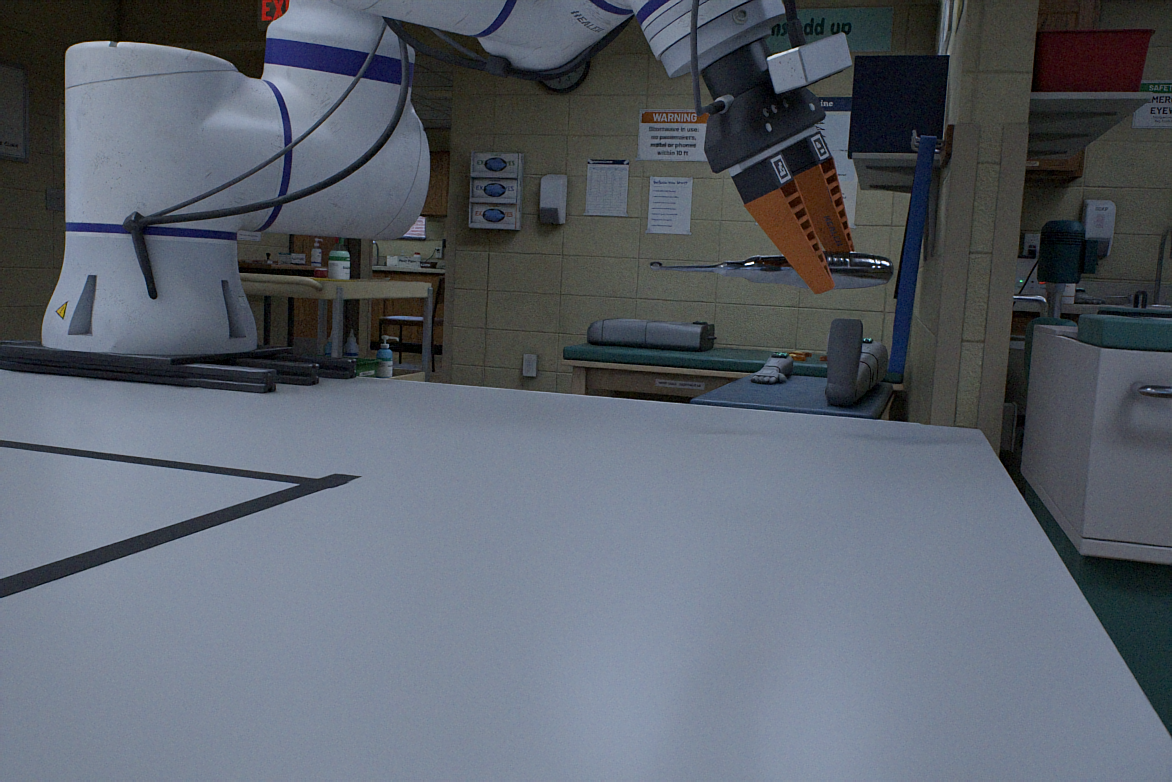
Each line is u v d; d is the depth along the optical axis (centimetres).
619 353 459.1
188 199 97.9
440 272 1092.3
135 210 95.9
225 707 27.7
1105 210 455.0
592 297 534.5
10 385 89.5
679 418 89.4
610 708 28.8
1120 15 455.7
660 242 522.0
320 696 28.7
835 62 73.1
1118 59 245.2
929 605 39.7
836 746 27.1
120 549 41.7
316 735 26.3
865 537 50.0
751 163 72.1
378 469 60.7
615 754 26.1
